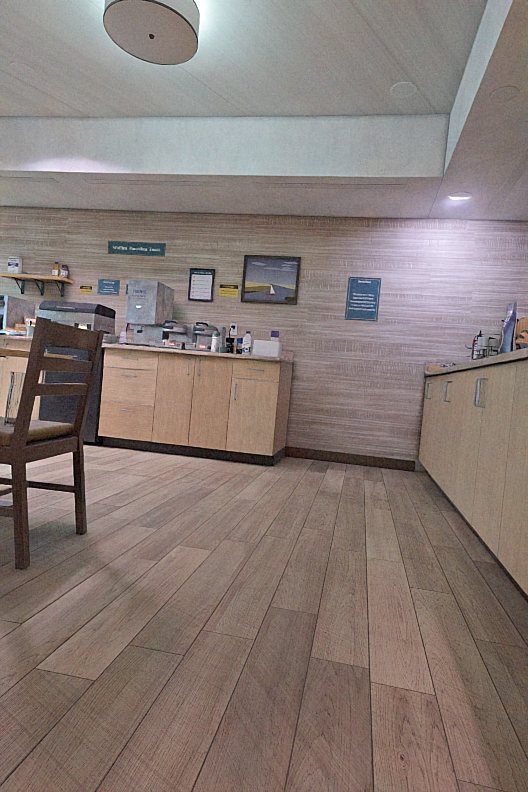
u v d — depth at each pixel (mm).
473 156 3301
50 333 1737
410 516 2908
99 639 1317
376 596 1742
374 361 4626
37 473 3162
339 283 4678
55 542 1987
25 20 3077
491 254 4430
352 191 4044
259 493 3140
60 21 3051
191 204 4697
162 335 4632
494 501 2029
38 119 4236
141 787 872
